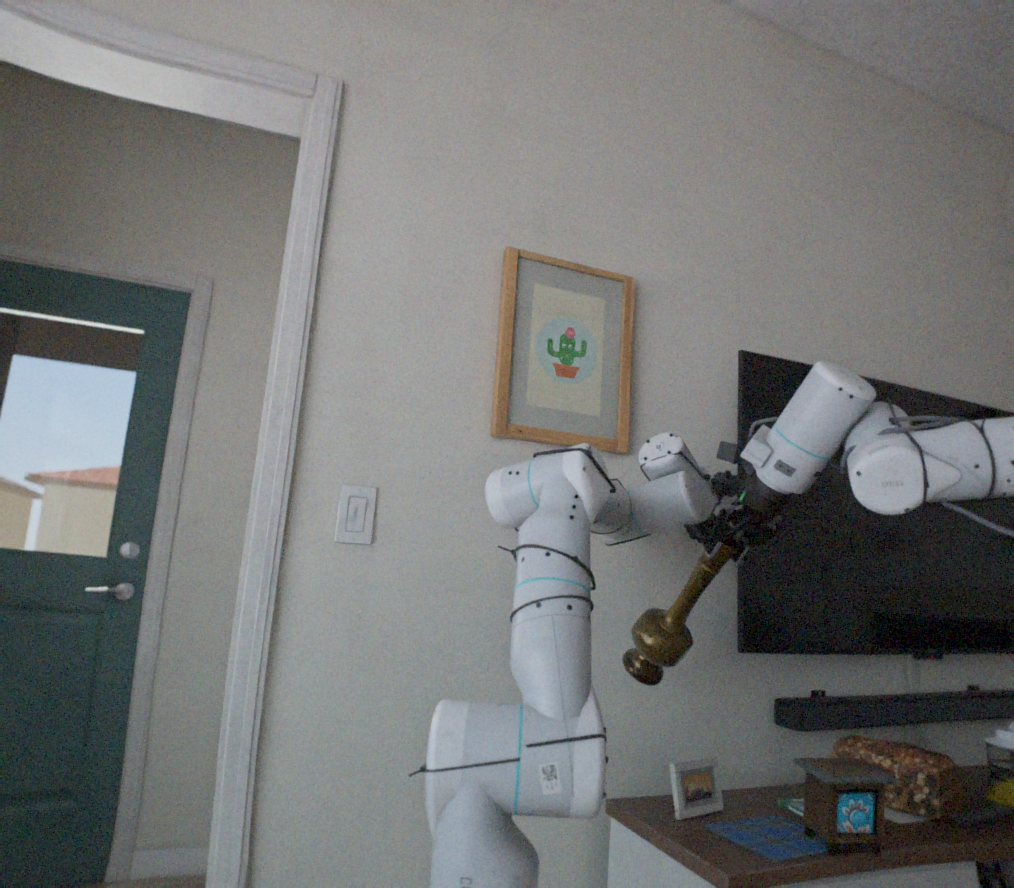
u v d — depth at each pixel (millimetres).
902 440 888
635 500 1326
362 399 1370
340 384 1359
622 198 1685
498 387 1450
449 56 1567
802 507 1619
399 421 1391
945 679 1843
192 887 2120
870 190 2033
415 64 1532
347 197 1425
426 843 1284
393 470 1371
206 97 1419
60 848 2101
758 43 1957
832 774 1121
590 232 1635
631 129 1729
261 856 1177
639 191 1707
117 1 1311
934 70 2113
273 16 1425
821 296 1883
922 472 860
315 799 1226
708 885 1070
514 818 1353
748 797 1426
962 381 2055
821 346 1853
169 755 2251
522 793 738
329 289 1381
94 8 1293
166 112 2569
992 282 2195
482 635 1386
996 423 856
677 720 1519
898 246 2039
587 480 968
